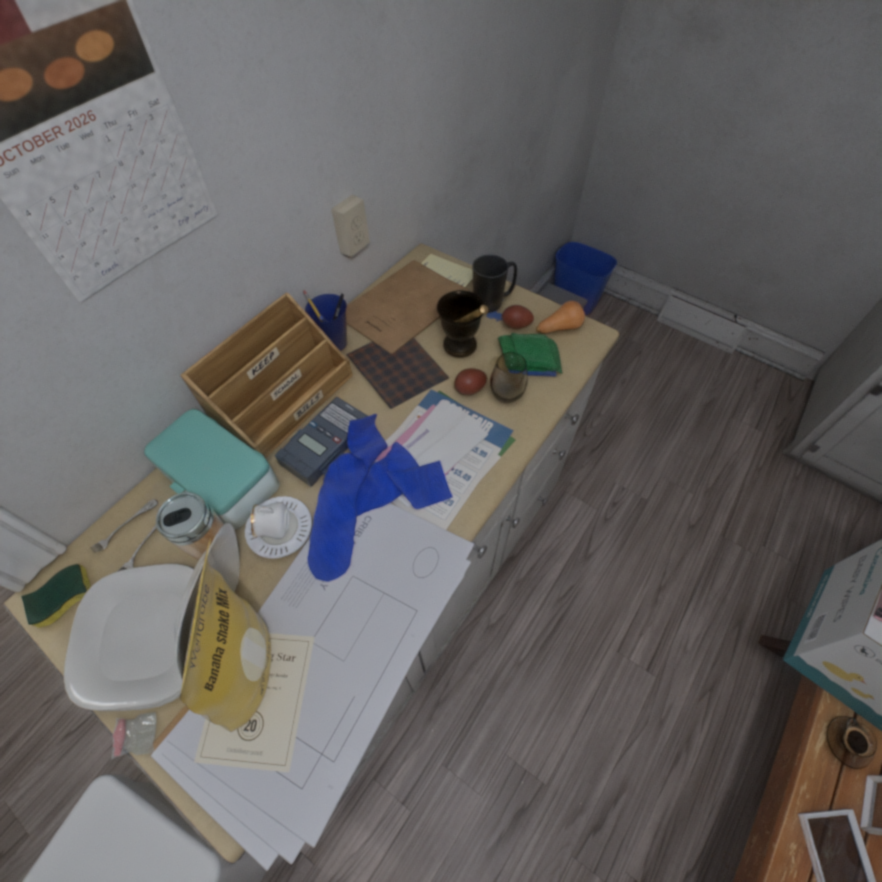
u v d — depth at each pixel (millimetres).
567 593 1802
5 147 582
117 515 983
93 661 811
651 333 2512
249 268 999
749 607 1764
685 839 1398
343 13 876
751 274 2175
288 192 983
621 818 1430
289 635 840
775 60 1613
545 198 2059
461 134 1359
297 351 1121
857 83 1526
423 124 1211
